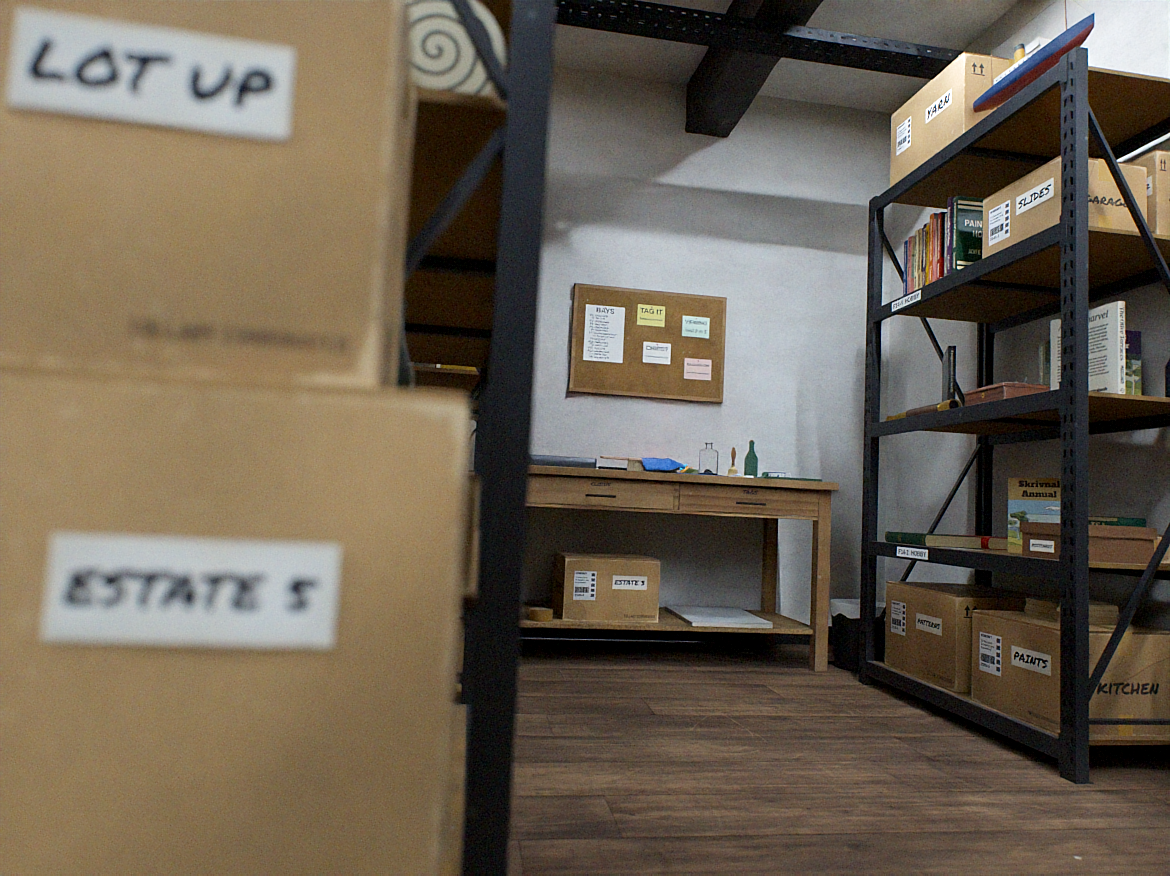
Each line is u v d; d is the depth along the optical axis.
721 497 3.308
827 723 2.502
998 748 2.318
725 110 3.872
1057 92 2.382
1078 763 2.033
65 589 0.426
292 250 0.472
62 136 0.452
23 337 0.442
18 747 0.418
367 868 0.439
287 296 0.470
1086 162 2.166
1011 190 2.492
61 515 0.429
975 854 1.566
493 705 0.653
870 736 2.377
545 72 0.699
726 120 3.969
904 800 1.848
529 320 0.681
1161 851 1.627
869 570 3.143
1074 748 2.040
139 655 0.430
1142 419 2.520
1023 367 3.172
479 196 0.967
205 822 0.429
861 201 4.253
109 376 0.438
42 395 0.432
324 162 0.479
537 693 2.705
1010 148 2.751
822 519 3.376
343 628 0.447
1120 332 2.247
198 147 0.466
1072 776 2.041
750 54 3.394
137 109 0.460
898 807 1.801
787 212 4.177
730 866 1.459
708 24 3.076
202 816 0.429
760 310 4.112
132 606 0.430
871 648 3.121
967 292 2.877
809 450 4.102
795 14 3.105
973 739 2.401
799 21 3.151
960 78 2.799
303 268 0.473
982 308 3.080
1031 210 2.394
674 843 1.547
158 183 0.460
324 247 0.476
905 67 3.340
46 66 0.452
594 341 3.919
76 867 0.419
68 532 0.429
